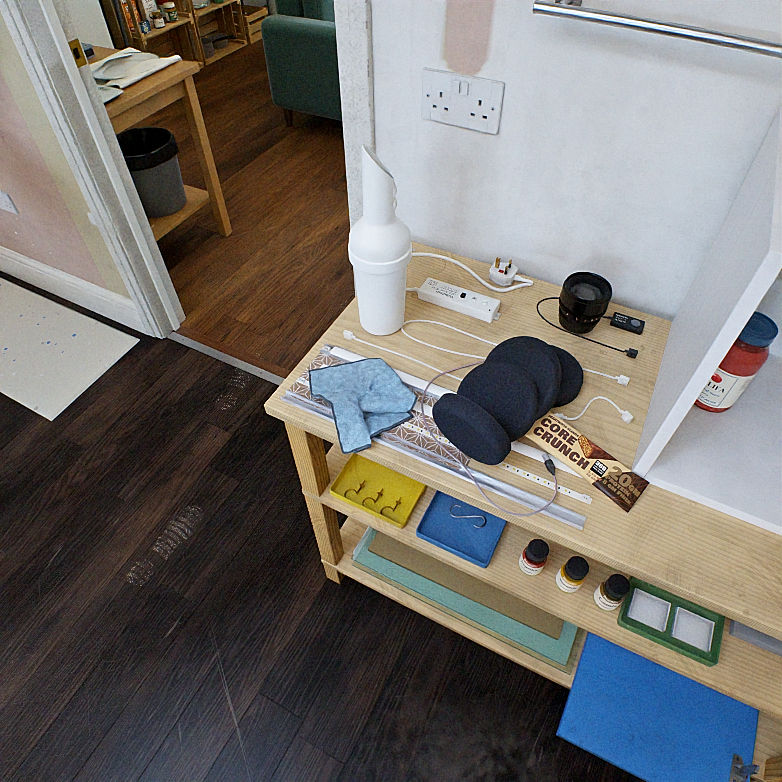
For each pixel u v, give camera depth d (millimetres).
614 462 784
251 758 1237
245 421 1861
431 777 1211
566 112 854
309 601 1472
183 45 3885
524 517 754
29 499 1673
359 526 1471
